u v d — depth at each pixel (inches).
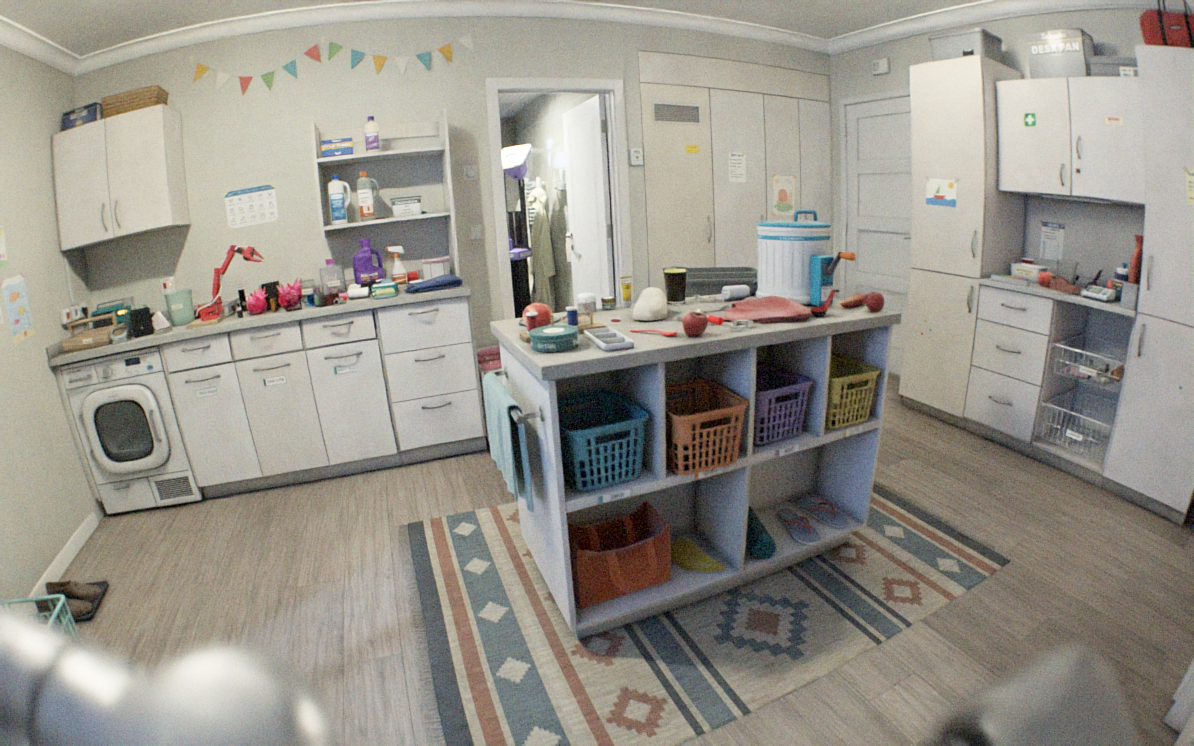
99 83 84.54
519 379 63.18
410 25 108.35
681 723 50.50
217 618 65.52
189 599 68.86
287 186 109.28
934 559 70.61
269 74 100.28
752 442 62.27
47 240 78.04
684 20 128.94
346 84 107.50
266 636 63.10
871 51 132.56
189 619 64.55
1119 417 73.83
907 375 124.32
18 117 61.52
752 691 53.56
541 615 68.36
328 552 82.90
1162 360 64.20
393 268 115.85
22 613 5.15
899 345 149.10
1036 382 91.00
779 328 59.05
